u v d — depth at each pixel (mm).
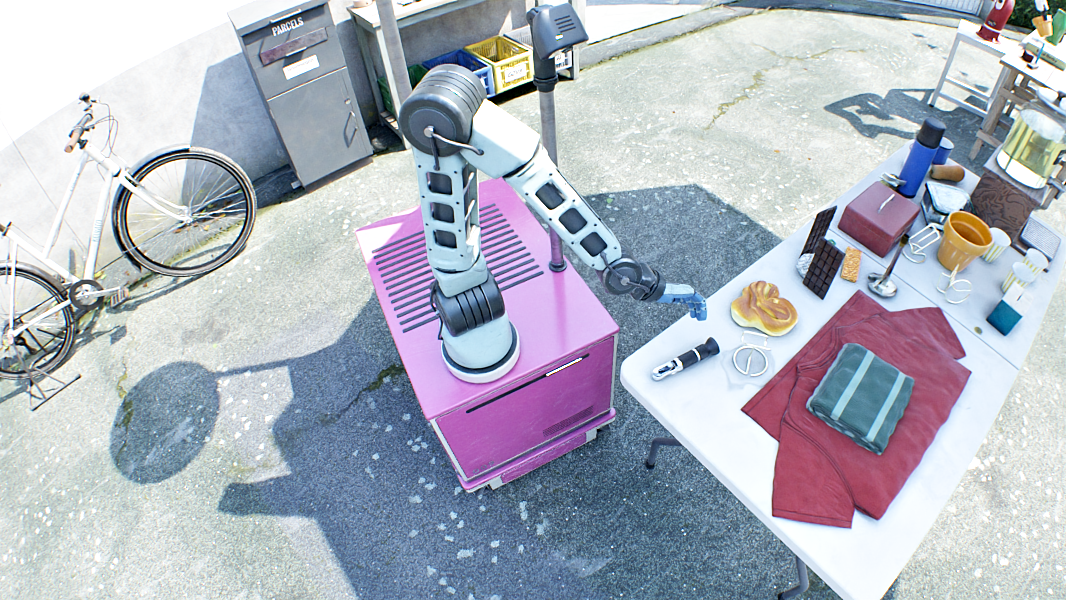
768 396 1048
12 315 1588
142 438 1735
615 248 905
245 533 1527
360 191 2700
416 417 1839
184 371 1955
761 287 1193
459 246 931
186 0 1966
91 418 1776
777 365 1101
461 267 975
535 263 1466
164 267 2140
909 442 931
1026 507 1487
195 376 1940
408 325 1333
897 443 935
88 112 1516
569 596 1439
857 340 1125
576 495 1651
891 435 953
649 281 966
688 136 2963
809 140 2957
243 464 1695
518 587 1458
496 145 753
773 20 4261
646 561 1504
